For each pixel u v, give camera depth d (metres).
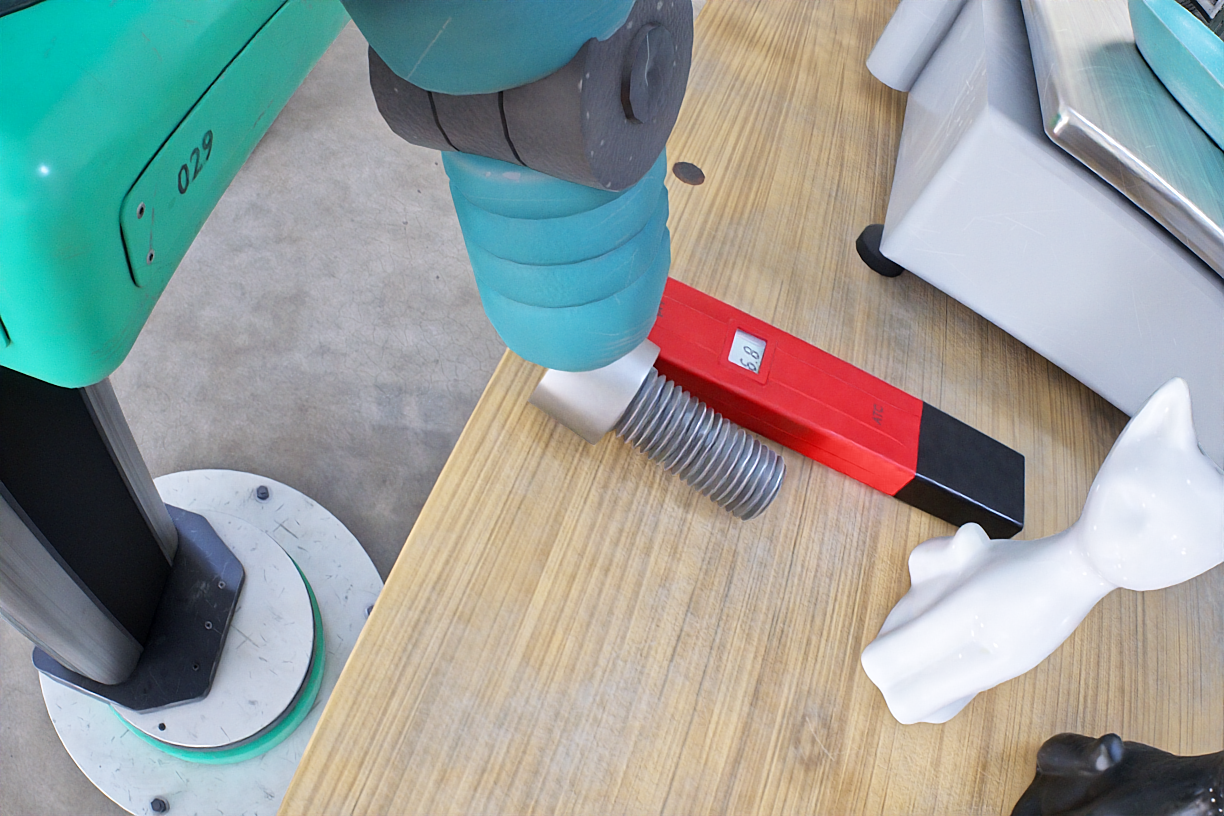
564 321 0.061
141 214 0.157
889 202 0.294
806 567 0.211
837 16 0.409
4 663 0.777
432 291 1.283
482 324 1.276
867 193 0.314
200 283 1.165
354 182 1.365
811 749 0.183
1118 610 0.235
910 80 0.348
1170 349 0.240
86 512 0.544
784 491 0.222
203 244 1.205
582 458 0.210
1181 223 0.197
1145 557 0.125
